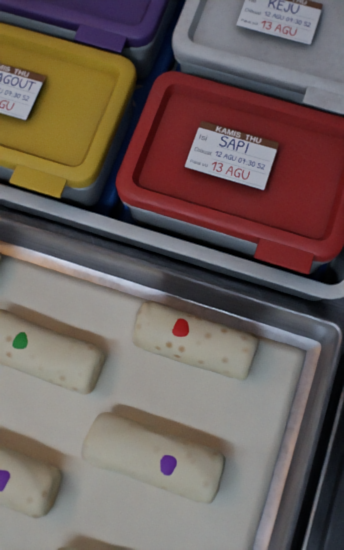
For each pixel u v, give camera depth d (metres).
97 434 0.485
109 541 0.493
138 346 0.521
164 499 0.501
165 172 0.496
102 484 0.505
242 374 0.504
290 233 0.471
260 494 0.501
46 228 0.575
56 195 0.484
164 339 0.503
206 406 0.522
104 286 0.554
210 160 0.490
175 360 0.520
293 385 0.526
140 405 0.523
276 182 0.492
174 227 0.549
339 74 0.519
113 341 0.540
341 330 0.502
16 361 0.507
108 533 0.495
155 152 0.501
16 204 0.558
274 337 0.541
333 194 0.488
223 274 0.559
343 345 0.538
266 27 0.525
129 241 0.553
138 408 0.523
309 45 0.528
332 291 0.491
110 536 0.494
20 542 0.494
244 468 0.507
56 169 0.490
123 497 0.502
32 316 0.547
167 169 0.496
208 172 0.487
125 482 0.506
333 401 0.522
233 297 0.518
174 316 0.509
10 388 0.529
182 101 0.514
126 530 0.495
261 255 0.467
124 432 0.485
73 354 0.505
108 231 0.511
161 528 0.495
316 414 0.489
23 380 0.531
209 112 0.511
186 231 0.548
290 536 0.458
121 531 0.495
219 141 0.494
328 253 0.466
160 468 0.477
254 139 0.494
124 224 0.510
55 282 0.556
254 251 0.512
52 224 0.576
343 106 0.503
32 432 0.518
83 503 0.501
